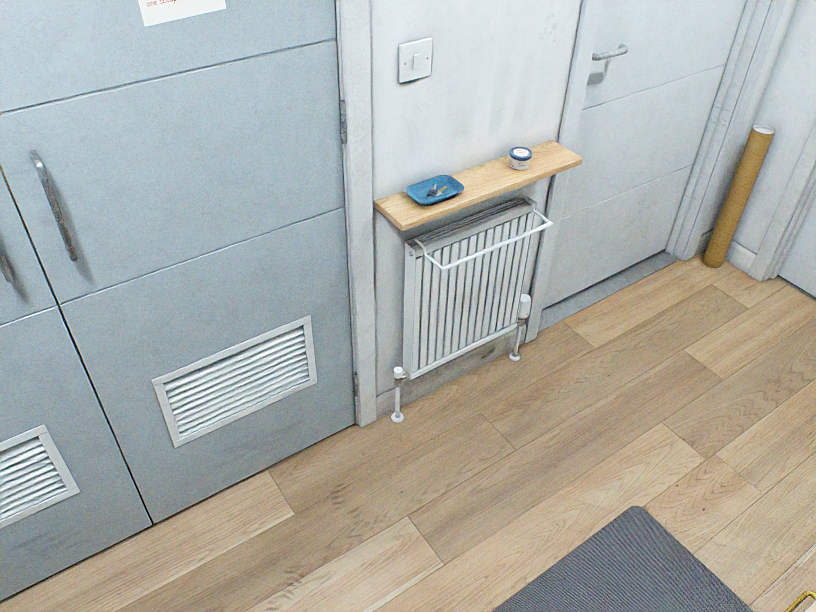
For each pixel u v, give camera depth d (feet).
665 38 6.839
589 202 7.729
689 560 5.989
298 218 5.105
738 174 8.409
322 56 4.452
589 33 5.695
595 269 8.685
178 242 4.618
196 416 5.677
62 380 4.697
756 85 7.921
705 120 8.193
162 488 5.920
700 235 9.197
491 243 6.329
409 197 5.483
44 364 4.542
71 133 3.806
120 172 4.102
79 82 3.678
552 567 5.921
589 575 5.874
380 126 5.052
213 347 5.340
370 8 4.446
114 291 4.542
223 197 4.624
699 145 8.447
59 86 3.630
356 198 5.238
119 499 5.686
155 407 5.341
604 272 8.869
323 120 4.740
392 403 7.165
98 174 4.030
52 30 3.459
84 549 5.781
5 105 3.528
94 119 3.836
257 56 4.200
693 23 6.968
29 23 3.380
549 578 5.848
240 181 4.630
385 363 6.770
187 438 5.729
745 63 7.590
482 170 5.836
